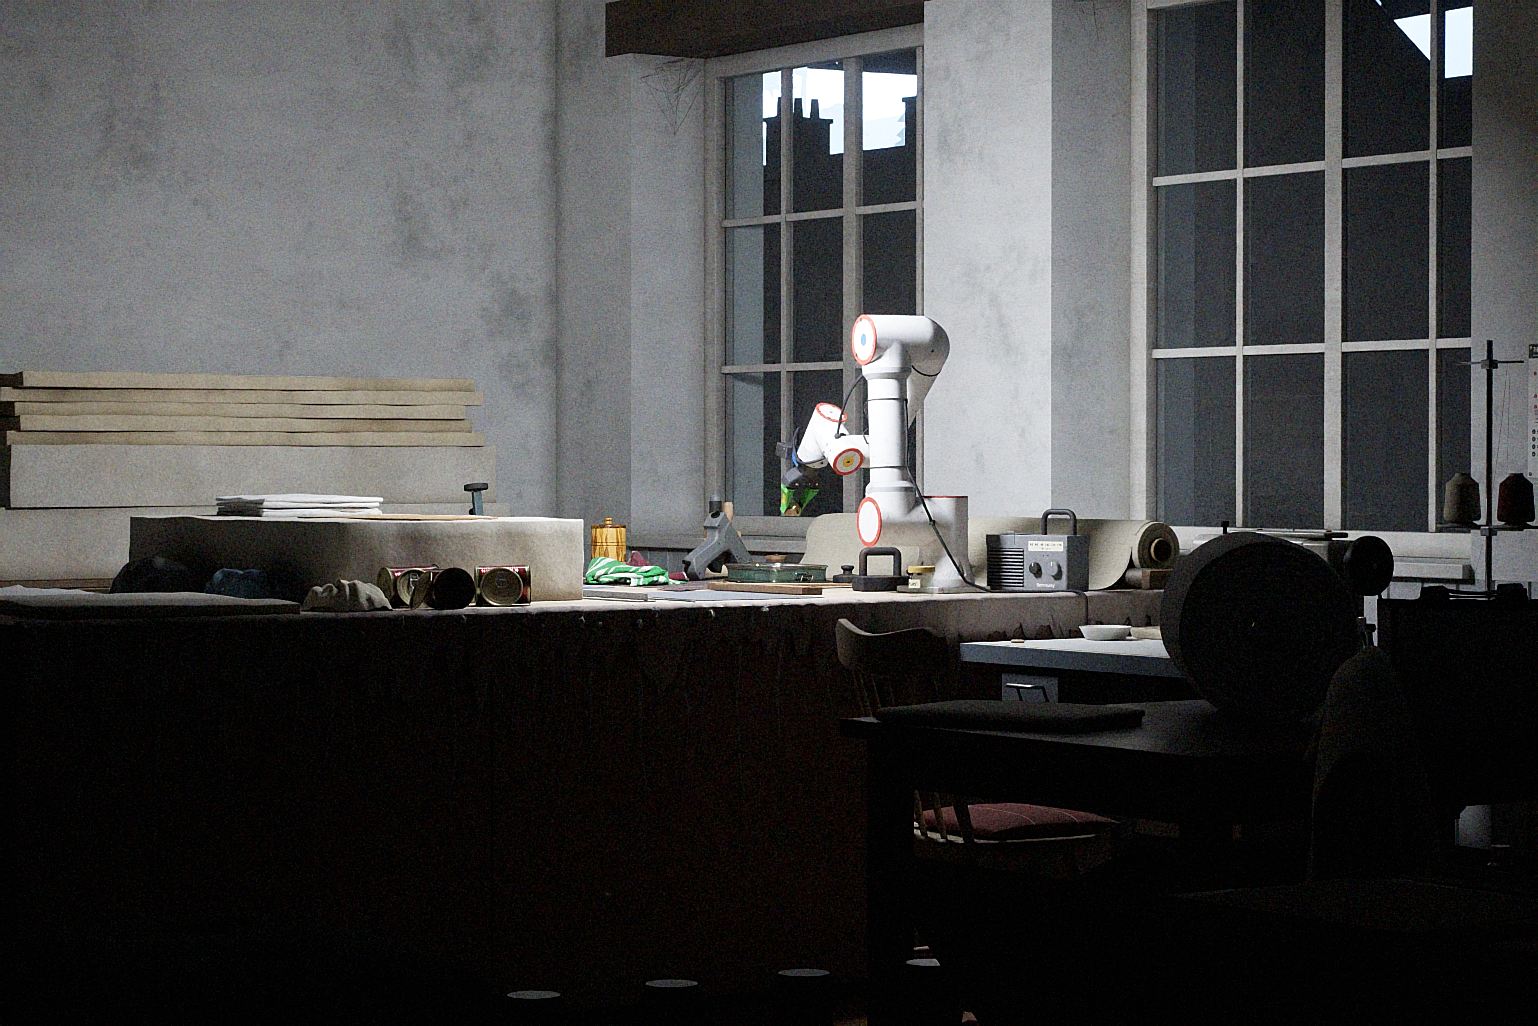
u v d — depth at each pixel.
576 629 7.346
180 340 10.513
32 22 10.233
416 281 10.969
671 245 10.973
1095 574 8.481
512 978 7.281
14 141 10.206
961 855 6.904
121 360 10.405
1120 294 9.342
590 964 7.389
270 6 10.670
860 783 7.786
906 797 6.252
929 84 9.630
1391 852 4.940
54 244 10.280
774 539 10.345
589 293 11.090
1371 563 7.175
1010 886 0.940
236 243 10.614
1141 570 8.373
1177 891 6.011
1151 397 9.323
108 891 6.763
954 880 0.959
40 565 9.611
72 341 10.316
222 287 10.589
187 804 6.856
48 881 6.693
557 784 7.337
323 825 7.026
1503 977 0.791
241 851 6.923
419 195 10.971
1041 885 0.932
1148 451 9.320
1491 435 7.259
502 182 11.142
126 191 10.408
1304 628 6.139
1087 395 9.282
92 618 6.865
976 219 9.464
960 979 0.994
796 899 7.691
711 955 7.564
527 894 7.299
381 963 2.290
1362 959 0.829
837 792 7.751
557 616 7.314
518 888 7.286
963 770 6.058
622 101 10.921
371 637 7.065
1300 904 3.360
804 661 7.695
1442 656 5.968
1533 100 7.816
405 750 7.130
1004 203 9.364
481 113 11.095
